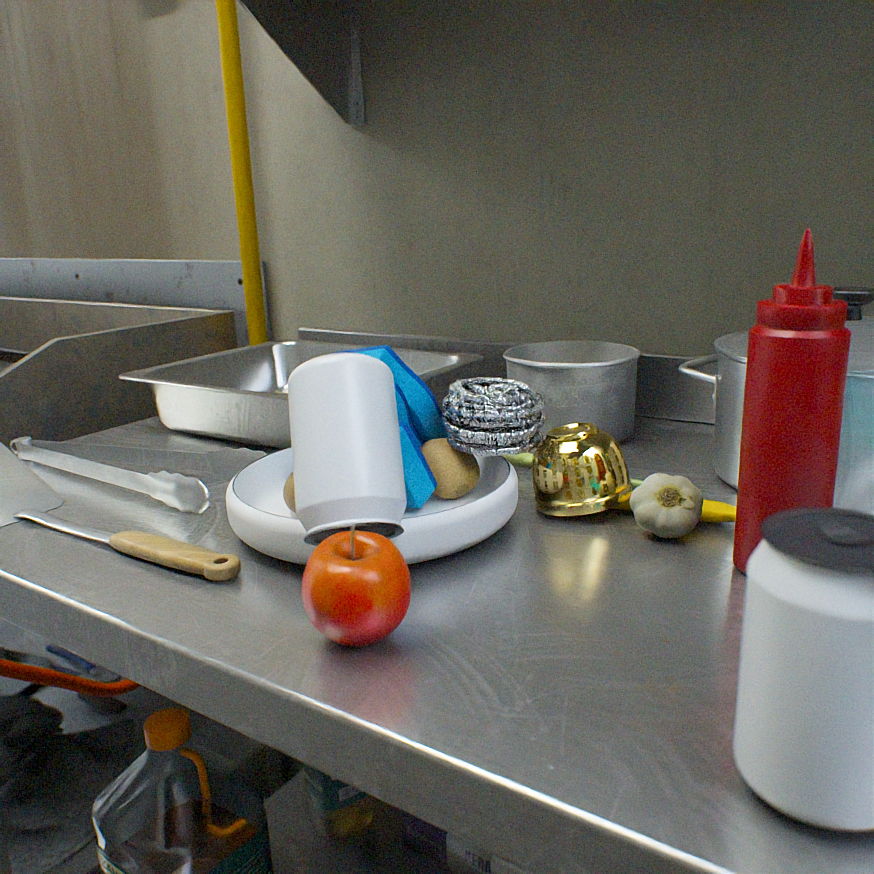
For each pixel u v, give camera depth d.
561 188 0.904
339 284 1.121
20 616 0.551
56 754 1.296
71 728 1.439
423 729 0.371
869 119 0.724
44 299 1.477
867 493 0.581
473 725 0.373
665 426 0.845
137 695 1.530
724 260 0.824
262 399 0.781
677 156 0.825
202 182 1.225
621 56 0.832
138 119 1.265
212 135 1.188
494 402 0.590
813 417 0.461
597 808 0.319
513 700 0.390
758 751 0.308
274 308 1.204
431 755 0.356
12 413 0.949
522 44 0.888
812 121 0.749
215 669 0.433
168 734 0.808
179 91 1.204
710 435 0.808
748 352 0.482
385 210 1.047
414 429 0.640
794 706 0.290
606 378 0.755
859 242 0.752
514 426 0.599
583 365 0.745
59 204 1.437
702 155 0.811
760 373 0.471
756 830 0.305
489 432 0.593
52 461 0.768
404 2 0.957
